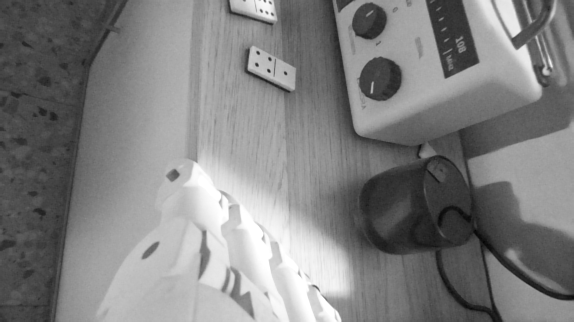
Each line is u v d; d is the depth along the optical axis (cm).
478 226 53.8
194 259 6.1
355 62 40.2
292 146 35.1
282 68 35.8
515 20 35.9
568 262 44.8
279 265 11.9
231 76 32.9
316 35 41.9
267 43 36.8
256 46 35.8
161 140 38.6
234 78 33.1
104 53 69.6
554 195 47.2
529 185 49.6
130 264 6.8
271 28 37.7
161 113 40.0
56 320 62.5
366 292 35.8
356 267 35.9
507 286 49.5
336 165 38.1
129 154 46.2
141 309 5.1
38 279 71.5
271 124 34.3
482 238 49.5
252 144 32.3
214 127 30.4
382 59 35.3
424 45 34.1
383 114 37.0
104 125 59.2
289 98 36.6
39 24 84.3
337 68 42.6
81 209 61.5
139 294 5.5
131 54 54.1
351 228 36.9
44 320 70.3
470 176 56.0
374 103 37.8
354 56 40.4
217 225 8.7
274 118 34.7
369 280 36.5
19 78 78.9
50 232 74.9
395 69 34.9
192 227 6.7
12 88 77.5
